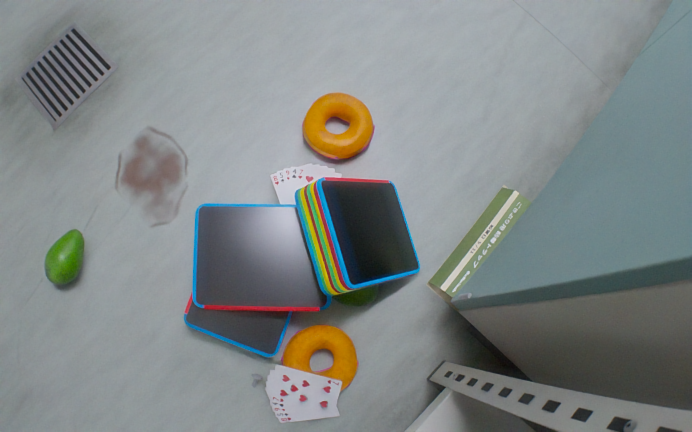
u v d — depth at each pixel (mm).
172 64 793
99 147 757
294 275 658
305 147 780
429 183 782
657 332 293
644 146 413
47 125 758
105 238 730
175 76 789
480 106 815
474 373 577
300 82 801
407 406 713
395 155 787
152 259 729
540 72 839
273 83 797
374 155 785
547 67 843
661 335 291
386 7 841
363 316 736
